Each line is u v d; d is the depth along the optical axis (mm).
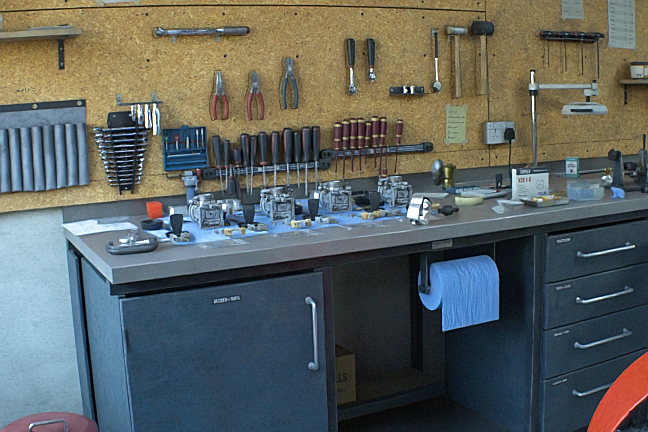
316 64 3044
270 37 2946
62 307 2720
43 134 2582
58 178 2611
